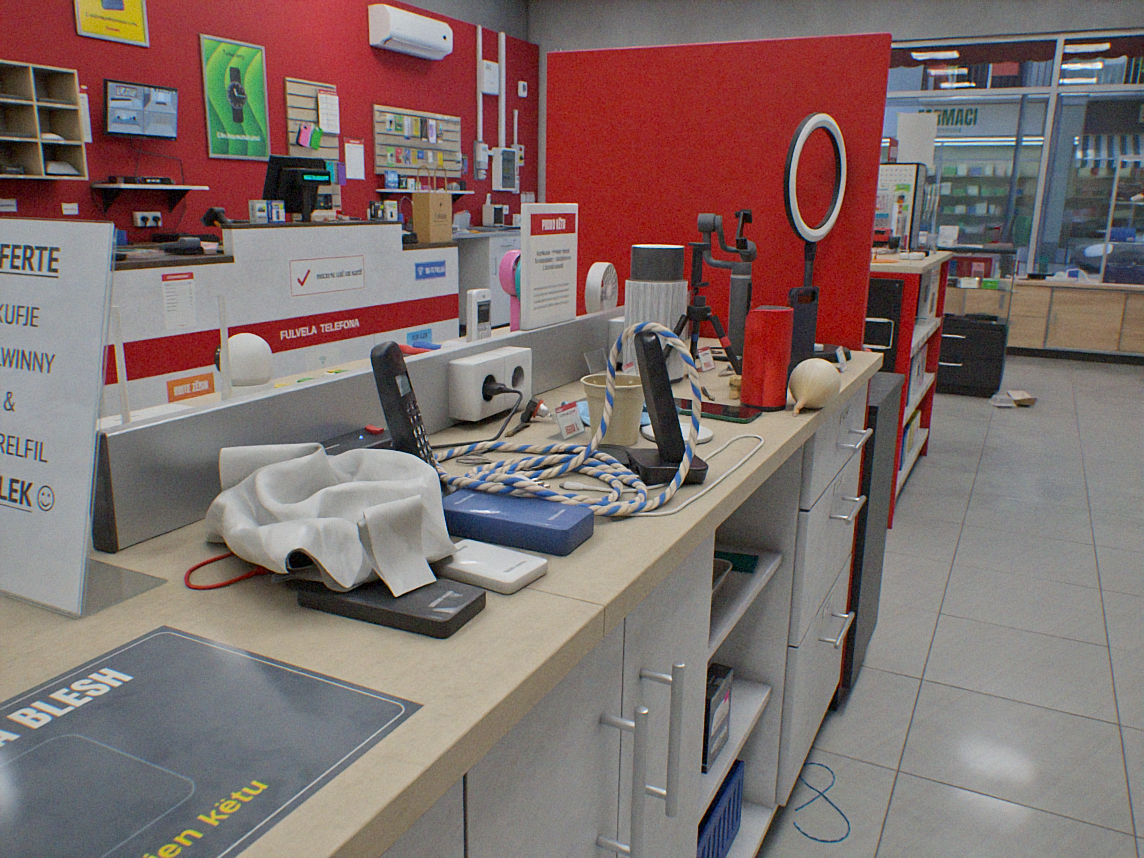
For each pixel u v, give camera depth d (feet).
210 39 19.380
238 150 20.406
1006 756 6.902
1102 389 20.759
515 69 30.300
